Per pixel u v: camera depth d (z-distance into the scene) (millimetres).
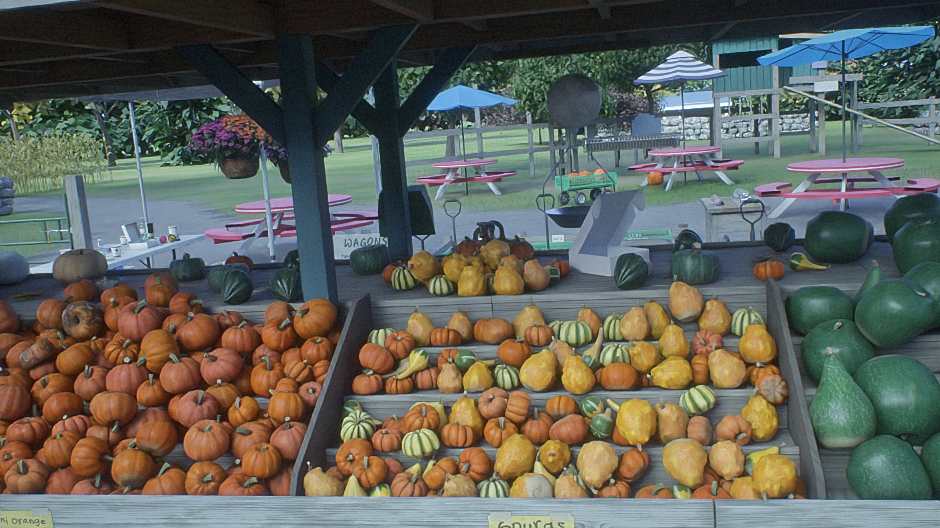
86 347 2730
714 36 4165
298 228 2778
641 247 3574
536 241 8387
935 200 2901
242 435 2359
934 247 2583
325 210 2803
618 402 2406
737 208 7242
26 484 2314
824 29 4271
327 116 2725
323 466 2374
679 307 2603
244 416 2434
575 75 4046
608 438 2364
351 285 3306
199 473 2261
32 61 2897
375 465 2221
